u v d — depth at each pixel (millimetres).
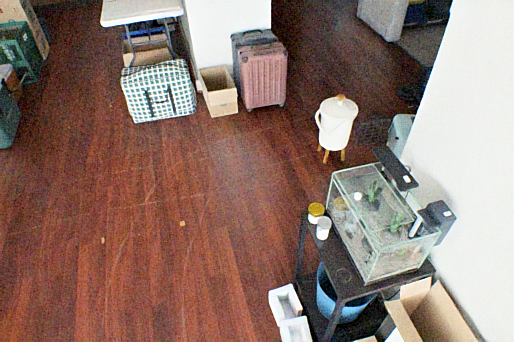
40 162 2695
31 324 1805
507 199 894
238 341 1726
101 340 1744
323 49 3809
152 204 2361
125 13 2792
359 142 2631
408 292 1236
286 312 1790
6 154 2779
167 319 1814
